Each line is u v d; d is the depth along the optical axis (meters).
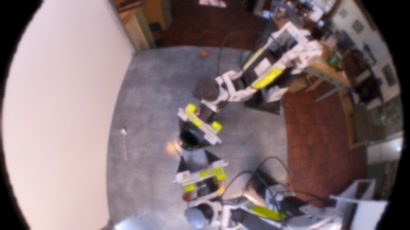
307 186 1.096
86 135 0.352
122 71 0.569
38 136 0.109
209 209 0.255
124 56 0.552
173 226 0.408
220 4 2.117
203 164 0.483
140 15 0.843
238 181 0.464
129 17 0.618
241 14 1.972
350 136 1.250
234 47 1.617
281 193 0.284
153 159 0.486
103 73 0.418
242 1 2.011
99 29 0.289
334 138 1.253
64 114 0.230
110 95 0.502
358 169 1.026
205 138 0.397
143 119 0.530
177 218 0.420
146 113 0.537
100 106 0.436
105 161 0.470
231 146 0.502
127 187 0.449
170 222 0.413
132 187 0.450
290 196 0.248
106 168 0.466
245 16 1.951
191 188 0.340
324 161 1.168
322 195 1.028
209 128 0.389
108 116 0.502
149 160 0.484
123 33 0.459
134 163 0.479
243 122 0.528
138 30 0.883
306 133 1.281
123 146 0.497
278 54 1.626
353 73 1.556
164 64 0.610
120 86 0.578
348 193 0.757
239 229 0.403
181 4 2.119
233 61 0.616
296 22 0.674
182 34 1.702
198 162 0.485
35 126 0.097
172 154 0.492
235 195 0.449
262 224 0.174
